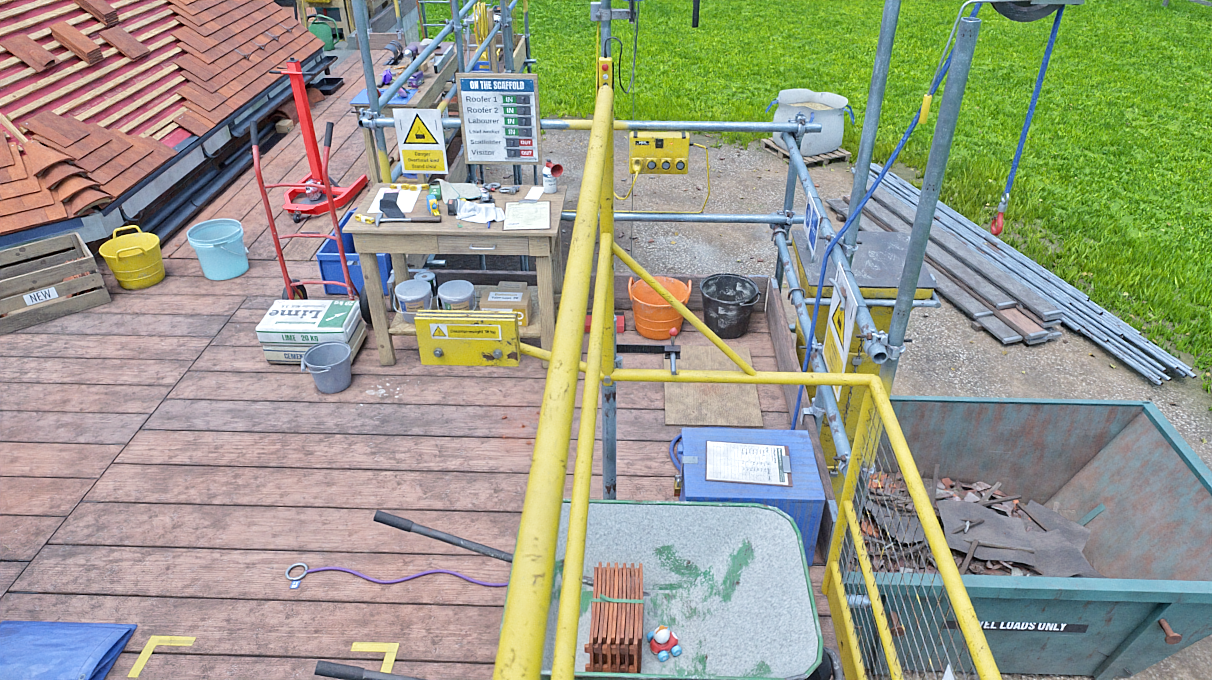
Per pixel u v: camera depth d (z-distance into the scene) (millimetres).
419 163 4137
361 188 6023
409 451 3603
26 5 5520
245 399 3920
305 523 3241
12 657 2645
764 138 14072
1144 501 5799
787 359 3895
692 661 2334
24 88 5051
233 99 6484
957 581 1742
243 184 6143
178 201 5831
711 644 2341
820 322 3970
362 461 3548
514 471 3496
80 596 2941
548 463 816
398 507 3316
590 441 1428
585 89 16556
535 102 3924
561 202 3936
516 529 3216
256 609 2894
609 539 2532
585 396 1537
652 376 2384
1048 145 13881
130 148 5335
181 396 3939
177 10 6732
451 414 3824
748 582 2407
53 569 3044
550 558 724
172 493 3382
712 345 4317
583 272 1156
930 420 6235
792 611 2221
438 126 4023
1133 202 11835
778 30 21036
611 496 2758
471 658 2729
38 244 4671
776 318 4229
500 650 644
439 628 2828
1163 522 5602
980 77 17363
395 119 4010
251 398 3926
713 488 2904
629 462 3545
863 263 3890
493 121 3981
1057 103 15791
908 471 2035
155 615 2872
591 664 2257
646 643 2391
